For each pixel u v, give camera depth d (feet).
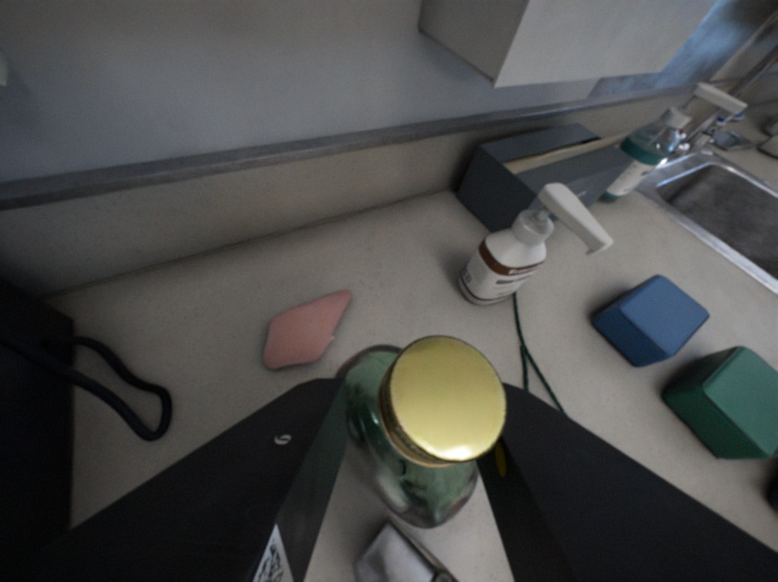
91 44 0.562
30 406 0.597
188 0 0.580
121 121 0.673
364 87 0.900
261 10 0.645
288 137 0.903
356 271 1.081
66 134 0.643
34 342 0.659
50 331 0.713
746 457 0.828
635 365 1.028
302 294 0.990
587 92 1.525
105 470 0.655
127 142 0.709
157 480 0.172
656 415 0.947
